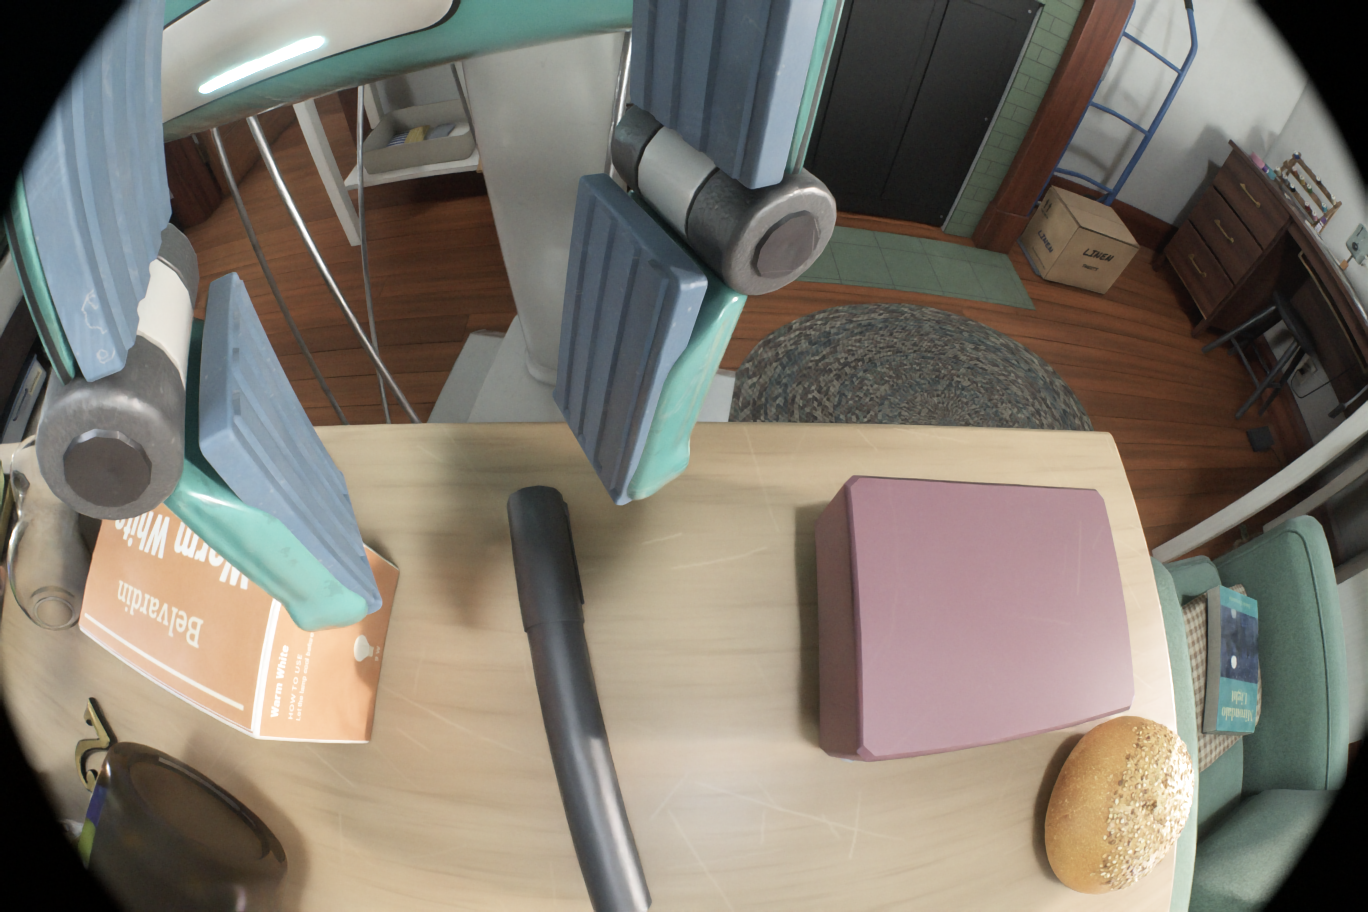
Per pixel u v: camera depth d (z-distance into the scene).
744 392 1.099
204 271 1.240
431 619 0.158
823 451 0.196
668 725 0.149
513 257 0.598
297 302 1.169
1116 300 1.430
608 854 0.116
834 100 1.087
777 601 0.169
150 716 0.119
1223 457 1.164
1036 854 0.127
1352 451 0.787
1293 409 1.165
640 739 0.147
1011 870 0.125
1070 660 0.121
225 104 0.104
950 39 0.885
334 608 0.056
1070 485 0.197
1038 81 0.920
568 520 0.174
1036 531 0.139
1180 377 1.301
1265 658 0.409
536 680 0.142
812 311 1.227
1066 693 0.116
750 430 0.198
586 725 0.133
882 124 1.138
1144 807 0.103
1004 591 0.130
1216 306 1.258
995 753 0.146
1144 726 0.126
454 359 1.101
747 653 0.161
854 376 1.140
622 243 0.054
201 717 0.126
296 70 0.101
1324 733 0.244
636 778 0.141
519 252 0.586
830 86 1.057
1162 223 1.545
